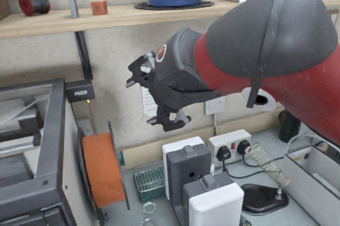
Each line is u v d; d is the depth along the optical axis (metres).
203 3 0.602
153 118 0.460
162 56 0.292
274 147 0.989
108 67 0.730
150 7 0.577
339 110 0.251
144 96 0.815
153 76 0.391
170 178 0.656
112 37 0.694
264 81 0.238
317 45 0.202
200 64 0.273
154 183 0.781
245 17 0.218
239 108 1.005
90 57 0.697
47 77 0.679
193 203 0.501
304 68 0.211
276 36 0.199
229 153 0.847
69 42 0.659
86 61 0.691
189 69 0.276
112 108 0.796
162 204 0.762
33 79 0.668
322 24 0.199
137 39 0.723
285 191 0.788
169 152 0.651
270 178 0.841
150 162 0.935
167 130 0.438
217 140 0.864
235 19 0.228
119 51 0.720
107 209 0.753
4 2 0.533
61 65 0.679
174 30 0.752
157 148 0.916
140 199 0.779
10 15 0.549
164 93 0.349
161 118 0.432
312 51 0.203
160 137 0.923
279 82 0.232
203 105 0.929
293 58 0.205
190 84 0.296
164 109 0.433
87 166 0.447
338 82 0.233
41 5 0.522
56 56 0.663
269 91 0.251
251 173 0.866
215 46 0.245
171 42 0.280
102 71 0.728
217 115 0.978
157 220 0.713
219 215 0.516
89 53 0.691
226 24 0.236
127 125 0.846
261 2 0.212
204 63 0.267
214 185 0.532
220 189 0.528
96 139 0.491
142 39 0.729
